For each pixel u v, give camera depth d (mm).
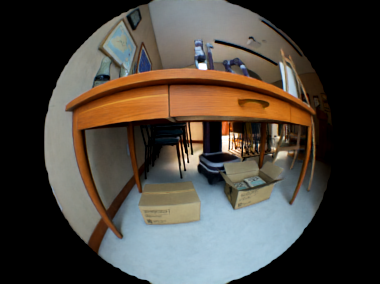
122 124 692
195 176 1282
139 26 644
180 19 997
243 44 1672
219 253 301
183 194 633
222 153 1334
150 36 1234
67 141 244
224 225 515
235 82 233
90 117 235
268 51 1530
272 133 4374
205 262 250
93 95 196
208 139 1277
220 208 692
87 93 190
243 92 272
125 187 830
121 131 878
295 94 694
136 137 1273
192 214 566
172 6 500
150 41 1332
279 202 553
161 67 3031
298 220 233
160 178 1238
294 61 1155
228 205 712
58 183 119
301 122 320
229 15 681
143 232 450
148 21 799
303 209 289
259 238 315
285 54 1170
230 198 745
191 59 2841
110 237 306
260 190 630
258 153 1565
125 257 196
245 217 541
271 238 263
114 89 212
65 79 115
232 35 1415
